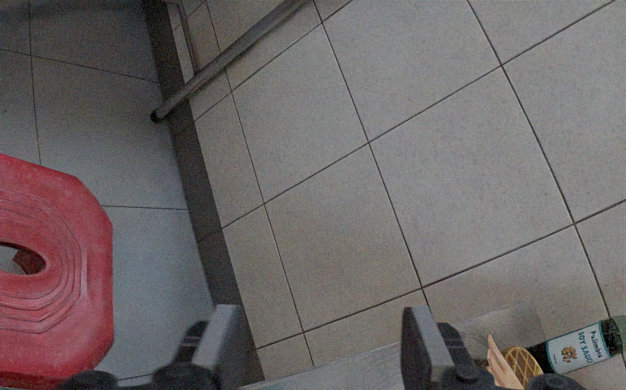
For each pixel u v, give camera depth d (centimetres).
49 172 65.6
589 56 83.5
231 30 137.4
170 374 11.1
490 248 92.8
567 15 86.0
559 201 85.8
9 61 118.4
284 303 120.8
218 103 138.4
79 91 131.8
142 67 152.9
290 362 118.7
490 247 92.9
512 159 91.4
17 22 124.4
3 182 60.0
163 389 10.8
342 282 111.7
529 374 63.9
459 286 95.9
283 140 124.0
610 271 79.6
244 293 128.6
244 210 130.2
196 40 146.0
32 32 127.1
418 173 102.6
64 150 121.3
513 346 63.2
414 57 104.4
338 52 115.9
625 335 77.0
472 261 94.7
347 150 113.0
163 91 153.6
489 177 93.8
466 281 95.2
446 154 99.2
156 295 123.8
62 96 127.0
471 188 95.8
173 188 142.4
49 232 62.5
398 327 102.9
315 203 117.2
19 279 56.7
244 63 133.5
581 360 70.9
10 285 55.7
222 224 134.7
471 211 95.5
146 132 143.6
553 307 85.1
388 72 107.9
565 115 85.9
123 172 132.1
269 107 127.3
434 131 101.0
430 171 101.0
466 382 11.0
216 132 138.1
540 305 86.5
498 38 93.9
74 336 58.9
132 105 143.8
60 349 56.8
